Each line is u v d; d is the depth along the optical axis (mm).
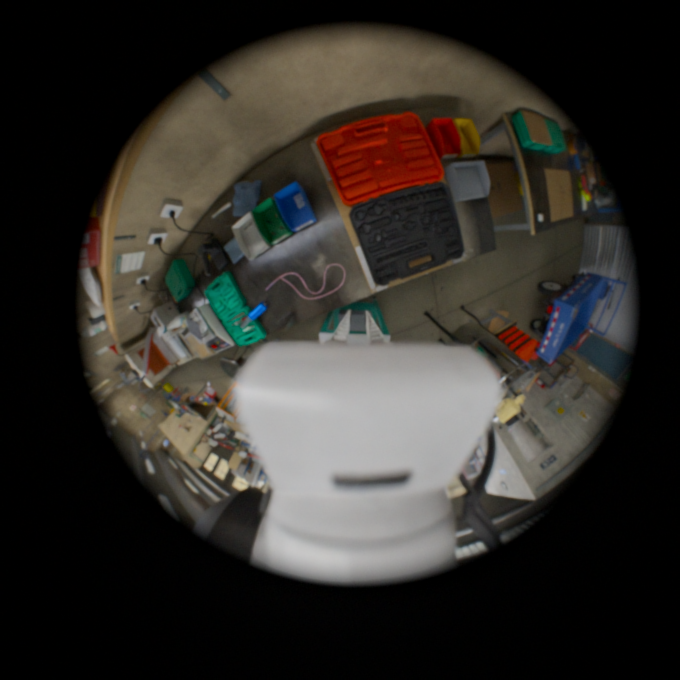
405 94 217
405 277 534
